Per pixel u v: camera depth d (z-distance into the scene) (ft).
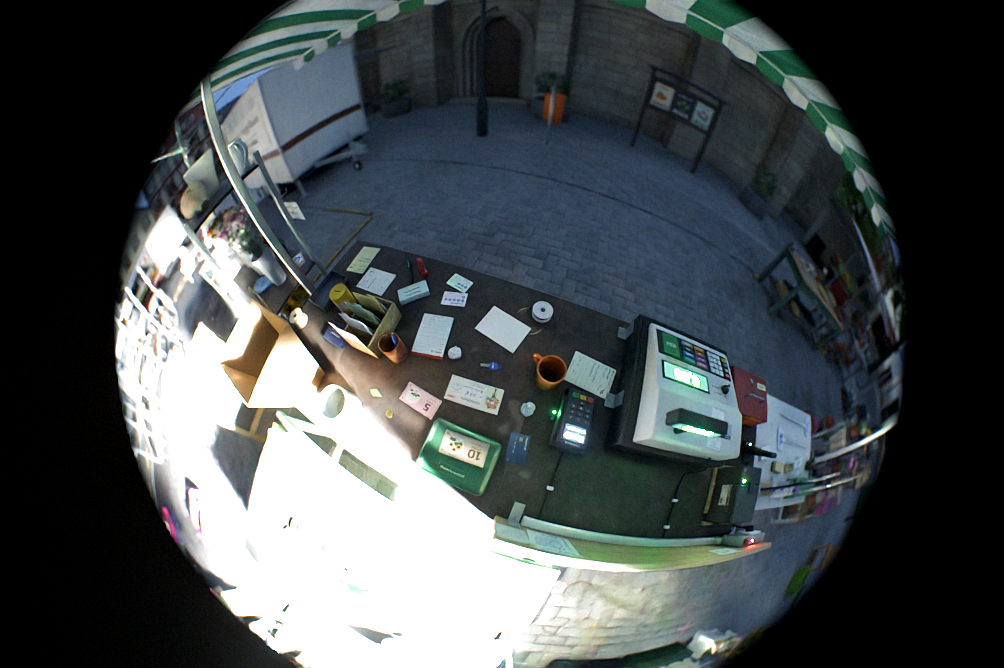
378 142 12.792
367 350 2.206
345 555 1.522
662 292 6.735
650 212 8.960
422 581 1.533
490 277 2.913
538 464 1.963
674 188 10.846
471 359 2.412
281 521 1.493
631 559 1.107
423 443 1.996
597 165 10.877
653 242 7.894
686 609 2.066
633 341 2.317
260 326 1.663
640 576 3.027
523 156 10.718
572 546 1.323
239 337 1.409
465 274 2.922
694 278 7.208
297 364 1.681
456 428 2.057
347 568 1.429
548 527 1.611
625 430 1.809
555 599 2.901
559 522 1.701
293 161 7.217
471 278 2.895
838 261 7.196
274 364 1.349
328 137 8.426
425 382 2.273
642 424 1.711
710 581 2.426
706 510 1.585
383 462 1.869
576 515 1.731
